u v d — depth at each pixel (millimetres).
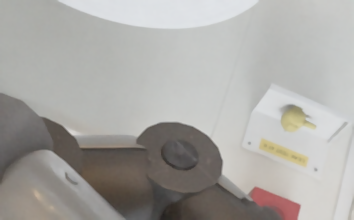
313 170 1377
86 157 130
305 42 1494
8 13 1370
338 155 1405
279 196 1292
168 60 1406
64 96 1328
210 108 1384
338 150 1410
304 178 1369
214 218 131
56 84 1334
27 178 98
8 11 1371
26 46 1351
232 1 277
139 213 132
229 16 284
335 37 1517
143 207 132
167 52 1412
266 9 1506
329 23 1528
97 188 129
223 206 132
